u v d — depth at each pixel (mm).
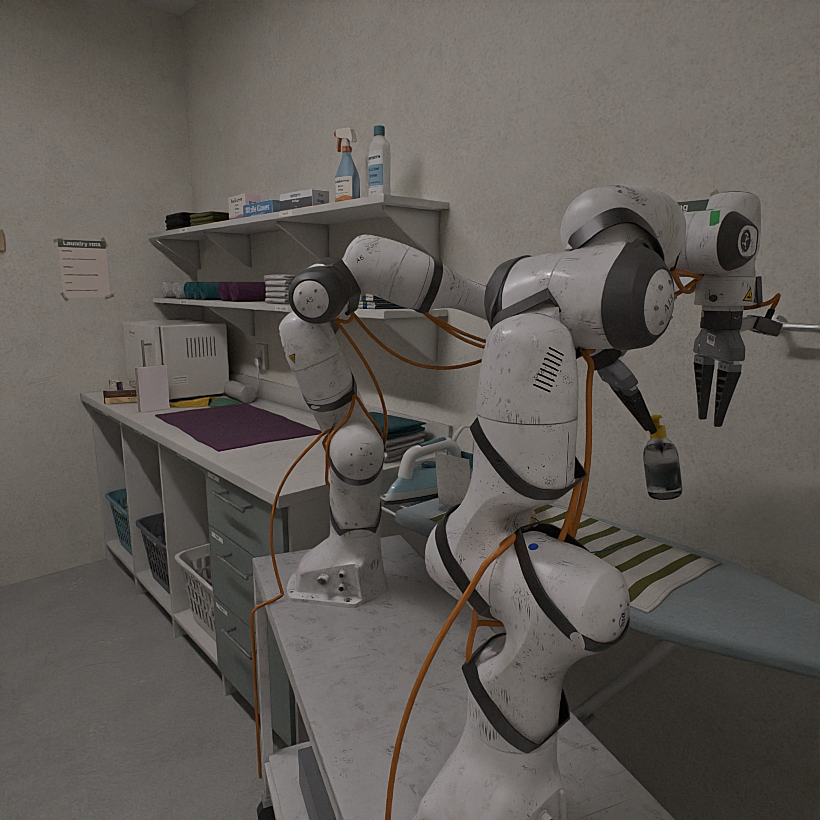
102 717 2046
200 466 2045
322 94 2250
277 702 1784
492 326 691
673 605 1077
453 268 1866
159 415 2478
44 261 2828
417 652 1120
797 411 1211
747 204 944
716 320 1003
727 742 1408
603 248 656
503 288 706
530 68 1569
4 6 2586
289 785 1502
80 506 3099
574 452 651
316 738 907
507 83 1628
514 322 627
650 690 1542
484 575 676
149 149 3049
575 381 633
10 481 2877
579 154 1496
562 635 616
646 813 781
